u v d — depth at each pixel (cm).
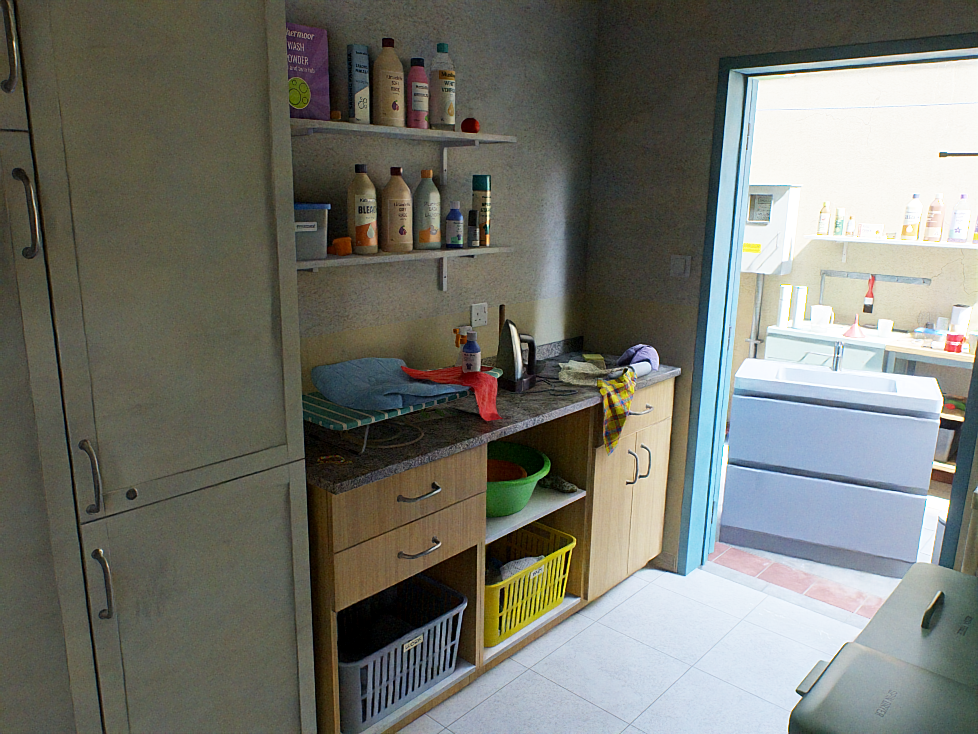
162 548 156.0
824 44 252.7
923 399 304.9
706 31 278.6
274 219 161.9
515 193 288.4
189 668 165.6
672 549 325.9
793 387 325.4
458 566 243.2
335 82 221.6
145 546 153.2
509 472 272.8
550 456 285.8
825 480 328.5
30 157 125.7
